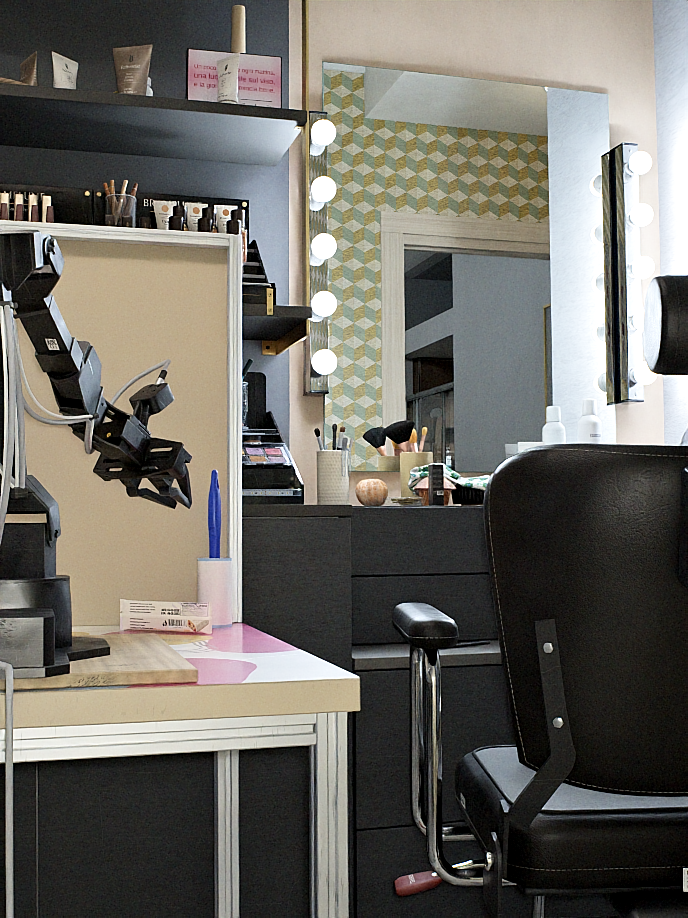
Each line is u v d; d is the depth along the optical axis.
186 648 1.359
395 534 2.105
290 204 2.395
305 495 2.372
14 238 1.143
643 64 2.653
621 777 1.303
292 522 1.872
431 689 1.479
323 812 1.098
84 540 1.657
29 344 1.648
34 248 1.146
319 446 2.278
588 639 1.297
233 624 1.667
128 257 1.695
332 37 2.440
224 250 1.737
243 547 1.847
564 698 1.309
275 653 1.306
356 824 1.877
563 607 1.306
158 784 1.790
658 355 1.224
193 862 1.798
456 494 2.302
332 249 2.286
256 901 1.823
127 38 2.295
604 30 2.629
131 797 1.777
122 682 1.053
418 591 2.112
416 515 2.119
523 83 2.563
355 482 2.404
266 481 2.011
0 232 1.124
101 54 2.279
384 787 1.893
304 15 2.133
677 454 1.268
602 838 1.335
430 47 2.503
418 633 1.464
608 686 1.293
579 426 2.443
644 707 1.288
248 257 2.253
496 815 1.396
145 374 1.558
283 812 1.843
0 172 2.212
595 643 1.295
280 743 1.090
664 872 1.336
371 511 2.095
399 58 2.481
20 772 1.732
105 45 2.282
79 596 1.651
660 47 2.636
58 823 1.744
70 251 1.672
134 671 1.057
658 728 1.288
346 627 1.888
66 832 1.747
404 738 1.907
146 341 1.697
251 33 2.369
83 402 1.383
